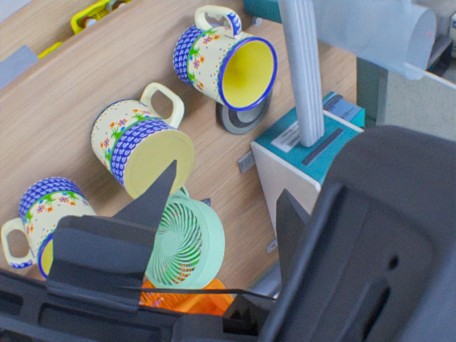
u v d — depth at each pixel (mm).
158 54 372
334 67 612
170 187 146
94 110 355
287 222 173
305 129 489
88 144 370
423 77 780
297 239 162
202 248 372
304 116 470
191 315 84
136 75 368
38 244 294
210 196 561
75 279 95
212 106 466
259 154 556
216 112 477
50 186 341
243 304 108
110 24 317
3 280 92
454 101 744
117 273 102
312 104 464
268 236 768
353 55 635
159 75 387
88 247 93
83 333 94
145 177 334
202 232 377
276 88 534
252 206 660
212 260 375
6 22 746
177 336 82
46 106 315
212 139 499
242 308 108
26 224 319
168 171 157
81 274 97
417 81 805
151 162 330
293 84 436
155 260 409
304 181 494
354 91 706
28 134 315
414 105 867
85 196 401
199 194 540
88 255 96
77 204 331
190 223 389
